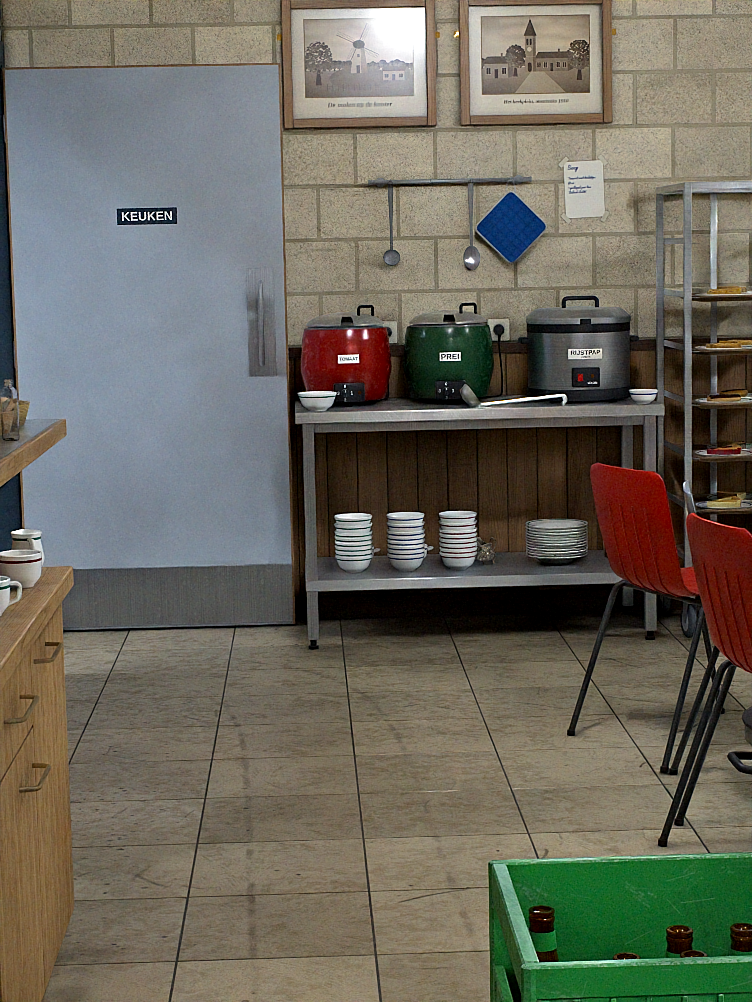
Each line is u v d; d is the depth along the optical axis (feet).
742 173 24.619
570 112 24.415
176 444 24.359
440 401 24.006
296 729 19.345
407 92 24.310
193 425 24.337
